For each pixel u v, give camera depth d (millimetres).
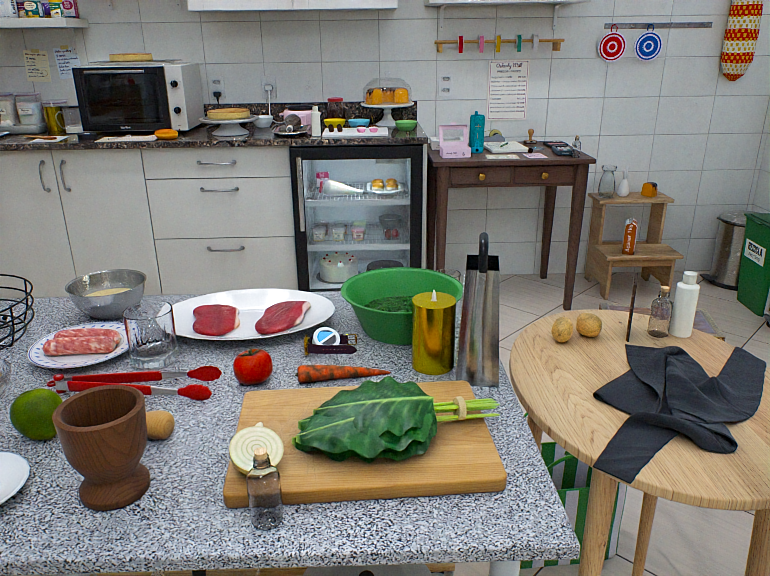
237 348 1199
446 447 866
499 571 807
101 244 3034
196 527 761
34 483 841
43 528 763
